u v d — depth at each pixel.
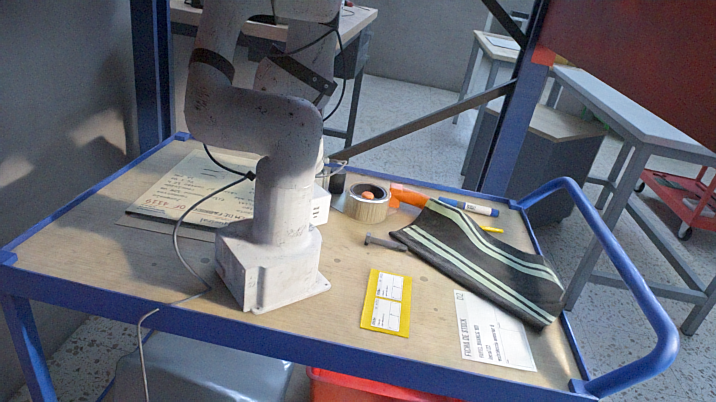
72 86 1.100
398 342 0.604
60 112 1.078
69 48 1.062
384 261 0.765
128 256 0.666
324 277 0.692
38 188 1.057
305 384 1.093
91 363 1.228
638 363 0.540
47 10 0.970
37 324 1.144
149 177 0.883
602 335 1.698
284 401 1.041
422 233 0.863
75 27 1.066
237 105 0.527
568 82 2.191
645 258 2.297
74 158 1.163
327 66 0.696
